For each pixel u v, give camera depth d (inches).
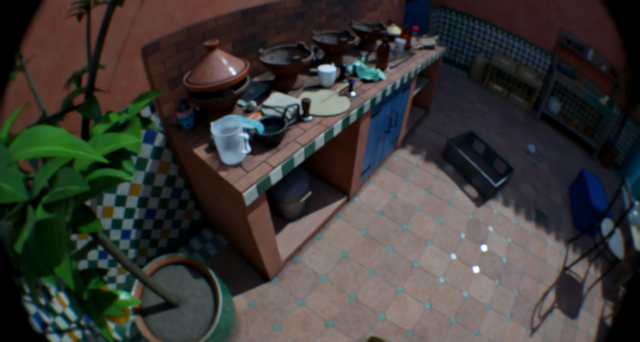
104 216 37.14
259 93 49.39
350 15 69.80
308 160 73.08
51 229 4.58
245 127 36.92
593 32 65.67
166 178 47.94
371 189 75.31
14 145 2.69
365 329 47.90
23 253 3.55
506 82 130.02
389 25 76.15
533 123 109.69
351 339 46.35
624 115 67.92
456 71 144.37
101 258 38.52
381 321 49.09
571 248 56.33
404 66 62.69
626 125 71.19
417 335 46.13
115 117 9.15
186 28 35.92
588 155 94.63
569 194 73.63
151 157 42.75
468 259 58.73
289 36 56.64
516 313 45.83
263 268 51.98
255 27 47.76
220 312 34.05
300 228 62.62
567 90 99.64
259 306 50.99
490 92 128.63
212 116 41.28
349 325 48.65
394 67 61.66
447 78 134.25
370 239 63.93
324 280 56.18
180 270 39.97
